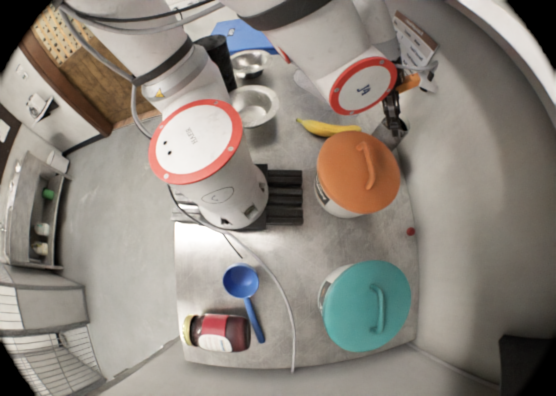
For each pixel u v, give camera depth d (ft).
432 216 1.130
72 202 4.510
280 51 0.639
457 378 0.423
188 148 0.606
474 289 0.646
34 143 2.795
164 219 4.362
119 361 3.173
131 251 4.137
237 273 1.246
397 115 0.838
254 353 1.121
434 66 0.555
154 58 0.475
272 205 1.388
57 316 2.115
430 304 1.043
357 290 0.888
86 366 2.695
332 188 1.027
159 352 1.186
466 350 0.527
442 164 0.981
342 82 0.432
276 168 1.469
